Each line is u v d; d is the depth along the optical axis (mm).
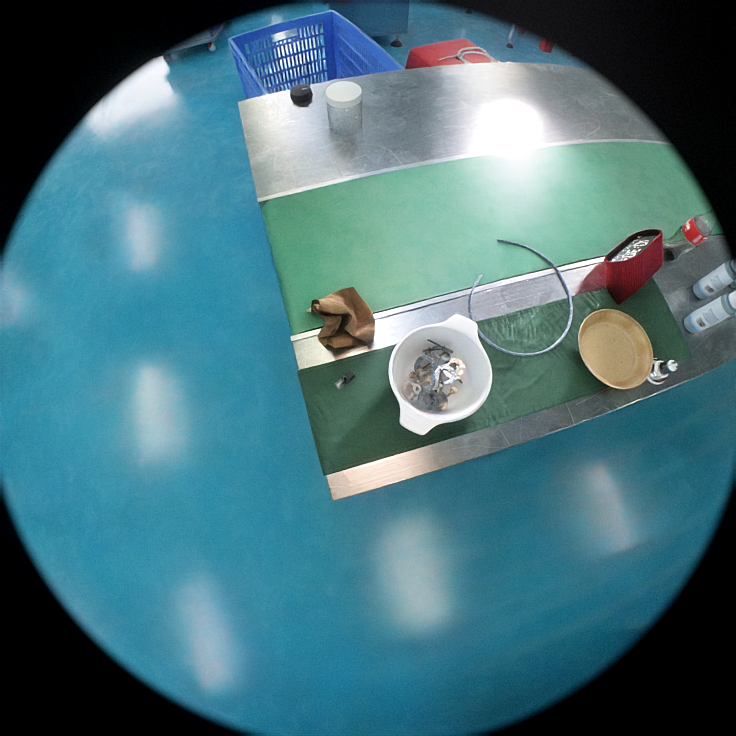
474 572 1155
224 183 1606
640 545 1163
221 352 1372
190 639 1088
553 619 1103
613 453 1258
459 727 998
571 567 1151
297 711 1023
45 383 1340
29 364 1364
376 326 572
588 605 1111
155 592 1130
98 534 1181
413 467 512
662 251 542
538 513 1205
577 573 1145
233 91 1808
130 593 1126
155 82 1887
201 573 1153
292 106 717
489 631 1099
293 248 610
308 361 556
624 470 1240
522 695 1026
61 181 1664
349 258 604
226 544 1181
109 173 1654
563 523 1194
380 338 566
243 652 1081
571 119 715
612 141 699
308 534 1192
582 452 1261
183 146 1687
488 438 523
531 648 1077
